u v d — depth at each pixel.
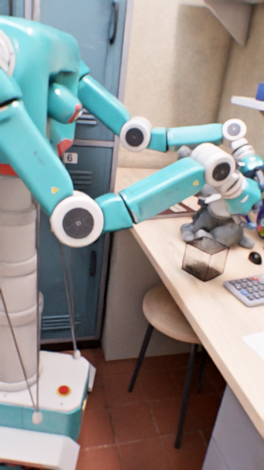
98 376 1.601
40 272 1.493
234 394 0.684
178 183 0.715
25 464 1.102
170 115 1.818
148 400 1.513
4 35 0.666
